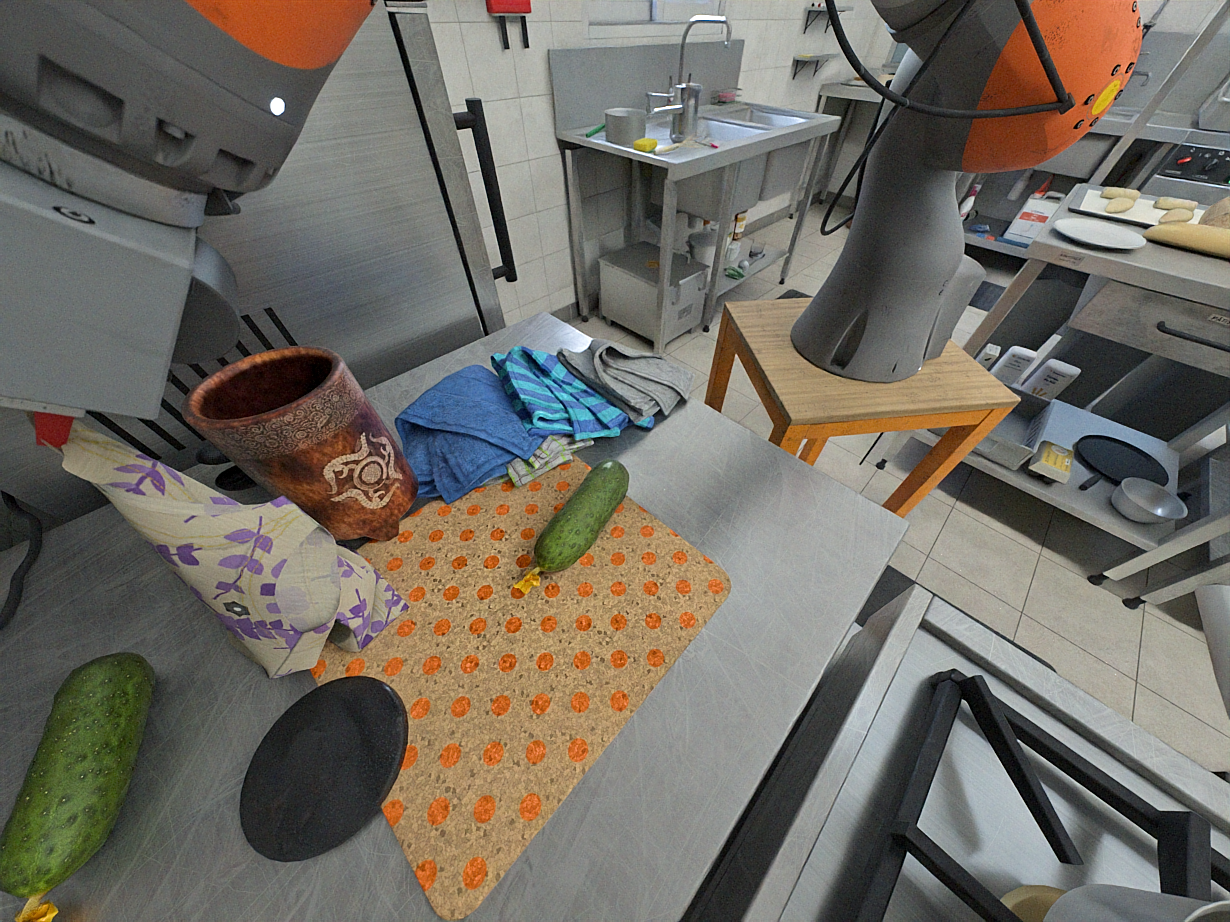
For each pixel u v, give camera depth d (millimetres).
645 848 266
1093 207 1142
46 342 142
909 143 518
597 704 316
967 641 386
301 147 421
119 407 164
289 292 478
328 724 294
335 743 287
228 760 291
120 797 264
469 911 243
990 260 3119
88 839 246
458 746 296
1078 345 1674
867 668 377
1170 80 1092
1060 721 355
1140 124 1160
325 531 295
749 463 489
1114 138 2298
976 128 442
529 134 1684
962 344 2331
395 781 282
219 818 271
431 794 278
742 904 280
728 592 378
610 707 315
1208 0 2185
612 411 493
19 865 227
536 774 287
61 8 109
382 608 359
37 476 412
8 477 398
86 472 202
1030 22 349
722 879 348
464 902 246
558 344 648
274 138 159
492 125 1568
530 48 1521
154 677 313
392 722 296
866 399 653
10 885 226
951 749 340
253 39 132
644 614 363
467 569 388
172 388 450
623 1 1720
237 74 135
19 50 111
